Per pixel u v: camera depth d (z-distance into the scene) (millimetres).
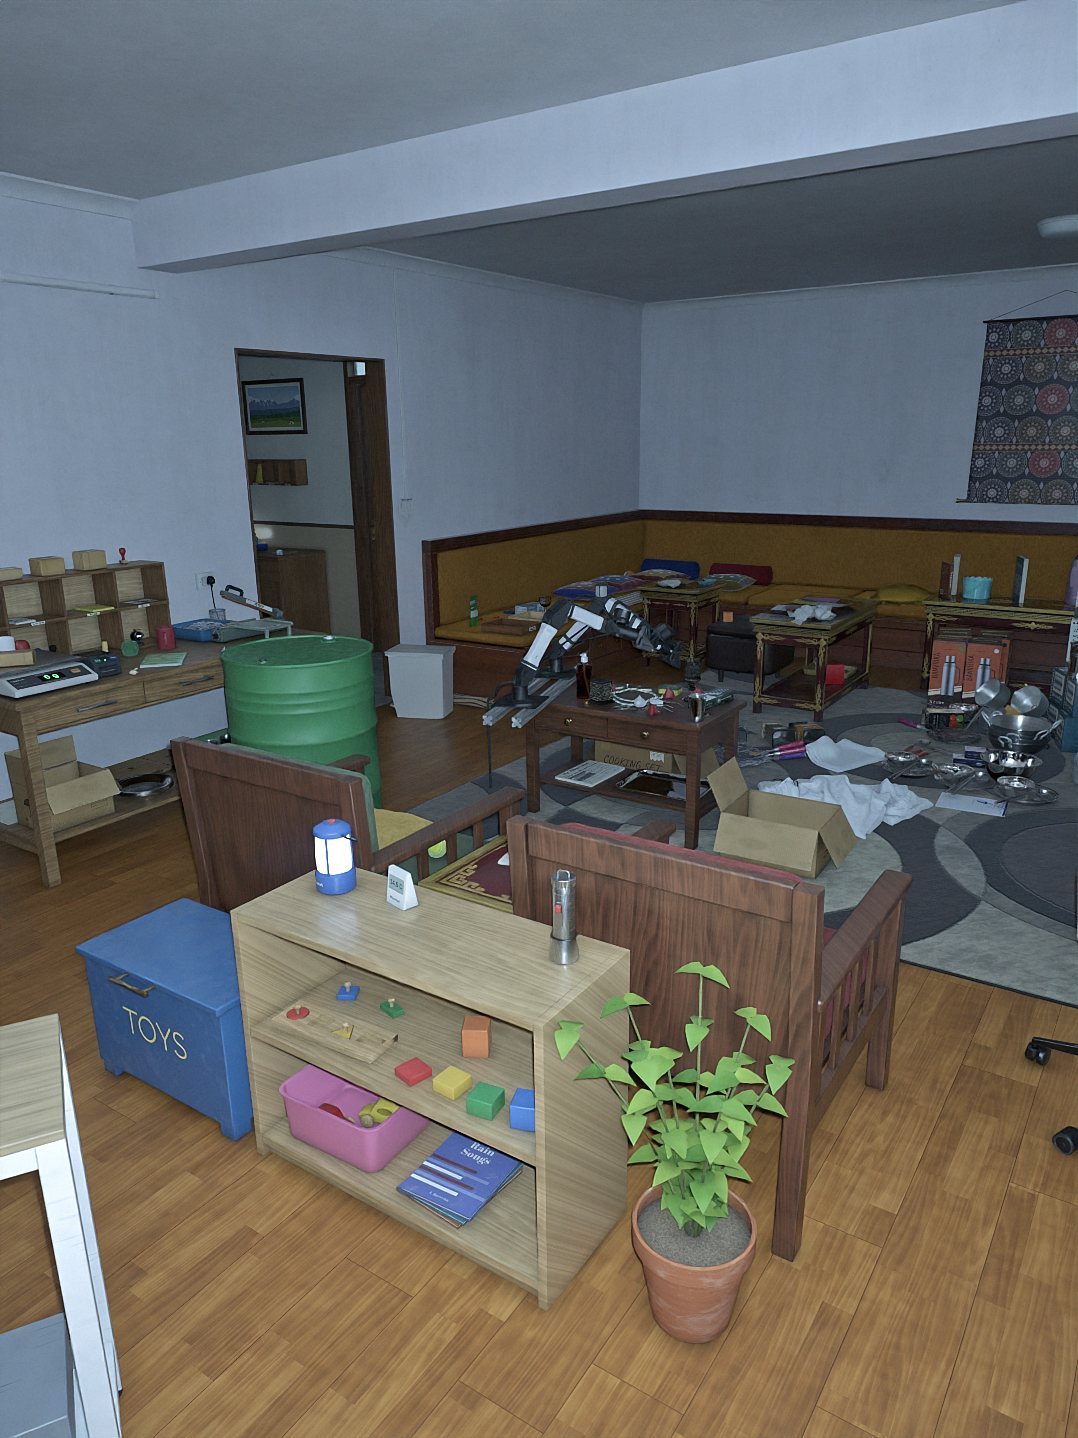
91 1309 1453
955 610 6497
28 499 4415
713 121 3072
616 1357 1905
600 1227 2161
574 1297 2038
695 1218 1871
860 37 2797
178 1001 2480
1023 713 5565
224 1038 2415
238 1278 2097
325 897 2337
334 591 8090
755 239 5731
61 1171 1381
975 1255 2127
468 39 2769
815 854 3867
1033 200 4848
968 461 7454
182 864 4142
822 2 2564
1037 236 5769
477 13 2599
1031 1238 2169
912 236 5712
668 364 8573
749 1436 1751
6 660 3862
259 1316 2005
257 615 5581
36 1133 1360
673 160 3169
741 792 4239
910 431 7628
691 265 6595
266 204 4146
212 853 3003
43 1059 1523
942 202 4861
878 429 7753
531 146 3426
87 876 4042
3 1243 2198
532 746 4529
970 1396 1818
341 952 2094
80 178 4175
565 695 4510
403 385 6283
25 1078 1478
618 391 8464
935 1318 1978
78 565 4393
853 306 7635
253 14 2584
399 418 6297
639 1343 1933
